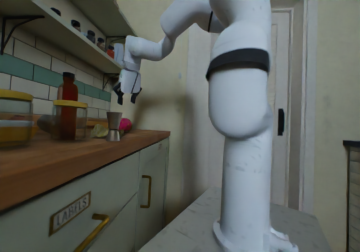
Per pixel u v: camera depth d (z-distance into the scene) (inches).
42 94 27.27
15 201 6.26
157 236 11.93
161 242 11.35
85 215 11.00
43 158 8.30
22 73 24.01
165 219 46.34
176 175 46.45
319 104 42.95
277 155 49.46
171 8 17.28
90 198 11.37
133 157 19.34
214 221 14.14
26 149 10.38
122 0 50.26
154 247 10.86
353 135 41.79
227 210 11.57
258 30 8.50
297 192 43.40
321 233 13.19
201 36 53.39
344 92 42.39
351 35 42.70
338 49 42.93
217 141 51.82
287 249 9.95
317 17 43.17
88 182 11.16
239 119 8.55
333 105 42.57
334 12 43.37
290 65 48.73
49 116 19.48
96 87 41.94
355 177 39.22
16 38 23.04
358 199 38.28
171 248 10.85
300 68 44.50
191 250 10.76
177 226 13.21
